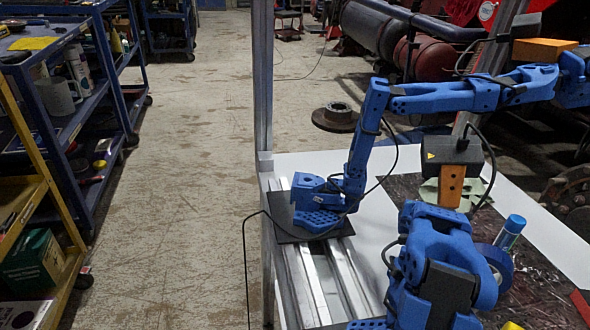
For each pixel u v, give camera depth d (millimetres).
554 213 984
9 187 1072
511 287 527
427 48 2056
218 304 1293
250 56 4132
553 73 388
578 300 499
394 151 870
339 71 3785
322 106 2936
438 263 226
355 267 498
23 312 1068
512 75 424
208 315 1253
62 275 1218
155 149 2220
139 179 1938
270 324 1216
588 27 1149
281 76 3556
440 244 274
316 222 542
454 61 2062
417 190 730
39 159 1036
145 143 2279
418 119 1932
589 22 1145
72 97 1664
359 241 597
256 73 664
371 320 404
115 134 2016
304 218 549
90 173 1694
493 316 483
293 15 4691
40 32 1457
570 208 940
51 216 1425
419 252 236
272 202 606
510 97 394
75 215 1437
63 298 1112
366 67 3957
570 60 384
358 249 581
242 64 3847
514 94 389
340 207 561
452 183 395
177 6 3844
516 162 2280
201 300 1304
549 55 410
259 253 1514
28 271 1104
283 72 3670
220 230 1624
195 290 1340
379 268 549
